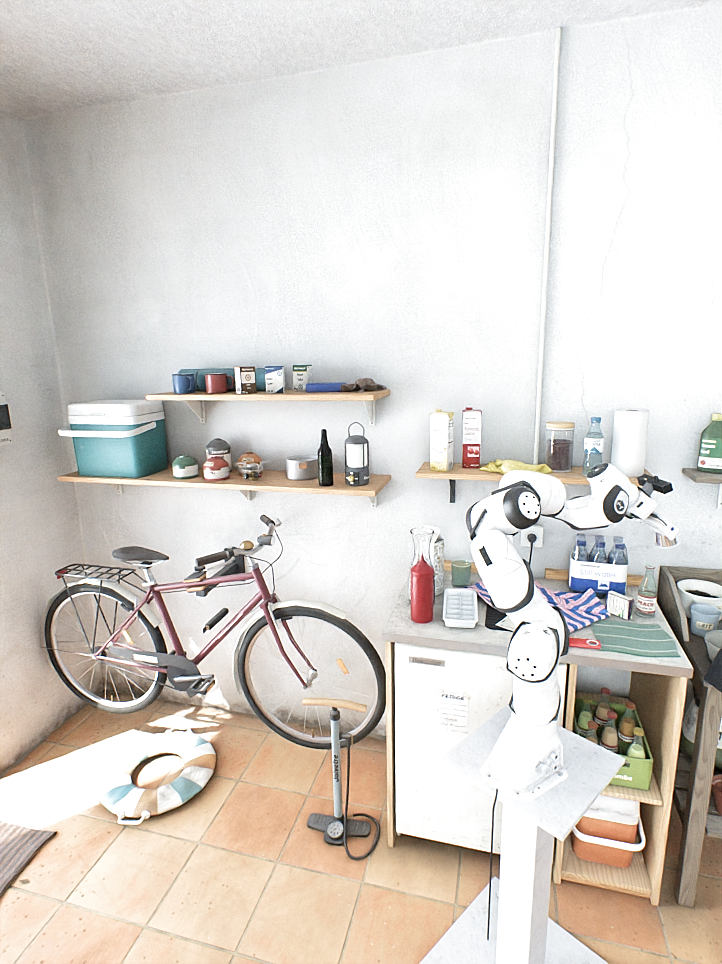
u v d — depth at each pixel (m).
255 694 2.373
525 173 1.958
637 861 1.925
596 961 1.648
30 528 2.560
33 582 2.589
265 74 2.088
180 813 2.229
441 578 2.092
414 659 1.844
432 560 2.044
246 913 1.824
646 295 1.945
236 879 1.944
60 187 2.450
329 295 2.241
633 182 1.878
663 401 2.005
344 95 2.060
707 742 1.672
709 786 1.701
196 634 2.814
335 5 1.682
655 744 1.856
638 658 1.641
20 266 2.449
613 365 2.023
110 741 2.656
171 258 2.391
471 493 2.272
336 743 2.048
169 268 2.403
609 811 1.851
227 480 2.293
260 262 2.287
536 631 1.295
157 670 2.432
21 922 1.811
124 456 2.363
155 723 2.779
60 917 1.825
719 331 1.910
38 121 2.407
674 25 1.755
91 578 2.391
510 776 1.322
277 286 2.289
